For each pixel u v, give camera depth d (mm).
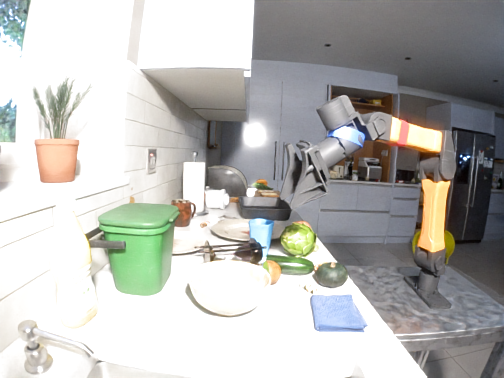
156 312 443
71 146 538
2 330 274
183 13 725
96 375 332
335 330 407
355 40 2456
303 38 2573
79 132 693
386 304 630
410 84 3633
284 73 3371
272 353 356
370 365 319
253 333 405
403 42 2294
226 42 736
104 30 655
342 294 536
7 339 280
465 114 3338
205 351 354
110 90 678
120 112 686
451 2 1442
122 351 342
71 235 358
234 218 1169
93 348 336
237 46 738
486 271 2466
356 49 2685
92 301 393
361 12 1889
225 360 340
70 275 349
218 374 344
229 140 3480
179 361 342
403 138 551
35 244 366
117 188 677
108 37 658
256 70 3370
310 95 3374
